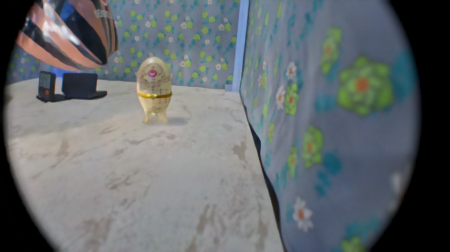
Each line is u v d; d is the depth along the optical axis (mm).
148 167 211
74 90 466
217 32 709
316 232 96
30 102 411
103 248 112
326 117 96
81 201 149
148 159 227
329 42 98
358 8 73
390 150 60
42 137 250
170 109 442
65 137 259
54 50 218
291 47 168
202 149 263
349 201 77
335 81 90
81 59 208
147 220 141
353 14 76
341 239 78
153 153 242
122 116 370
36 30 207
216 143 284
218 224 143
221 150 264
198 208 159
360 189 72
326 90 98
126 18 723
